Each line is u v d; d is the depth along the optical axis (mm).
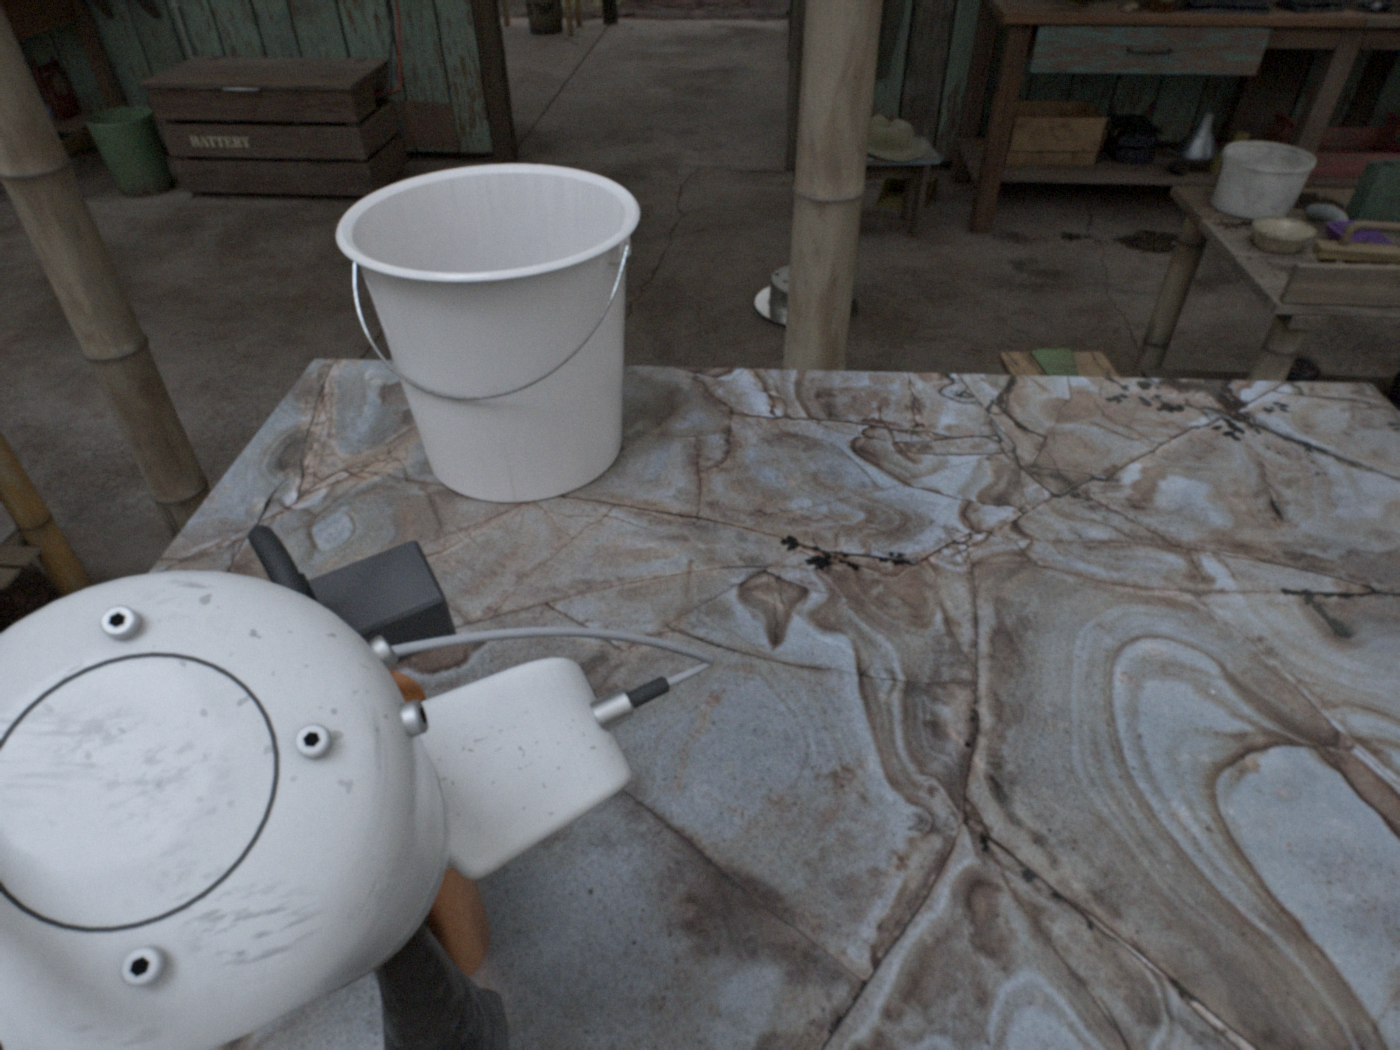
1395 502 920
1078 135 3342
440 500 935
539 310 786
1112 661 758
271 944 126
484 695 289
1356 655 761
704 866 619
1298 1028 536
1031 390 1093
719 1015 544
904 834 636
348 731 138
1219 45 2920
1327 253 1599
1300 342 1642
